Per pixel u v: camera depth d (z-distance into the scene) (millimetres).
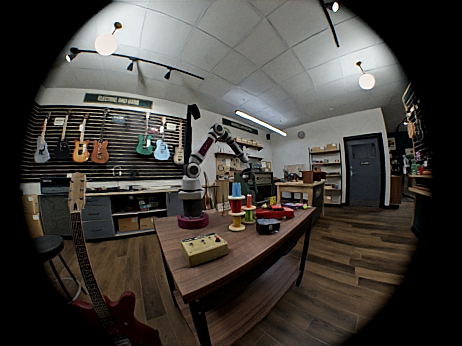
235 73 1842
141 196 2038
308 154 3845
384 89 1244
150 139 2216
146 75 1627
